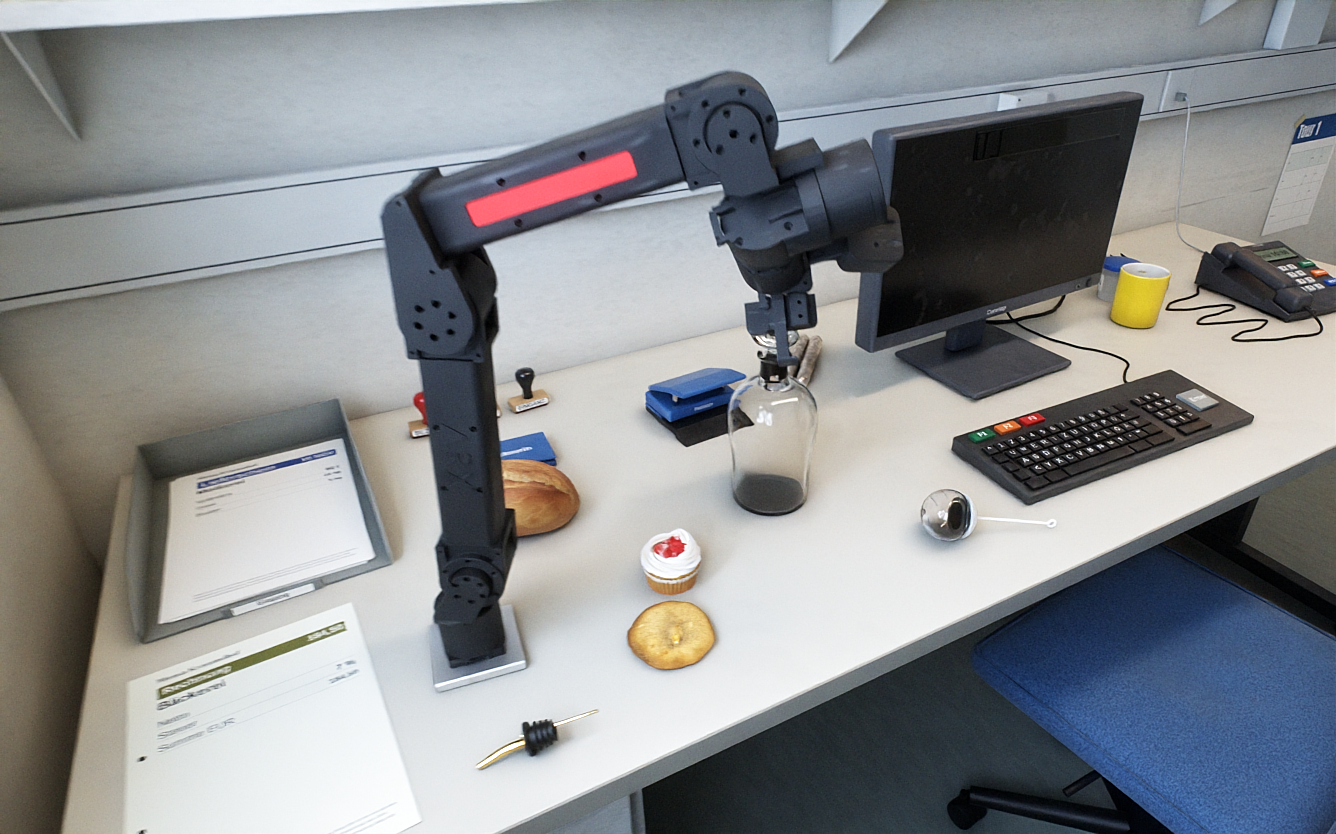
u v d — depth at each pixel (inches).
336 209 41.81
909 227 43.50
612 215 50.39
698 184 21.91
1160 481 40.89
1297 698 42.23
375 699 30.28
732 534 38.16
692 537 35.06
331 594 35.34
